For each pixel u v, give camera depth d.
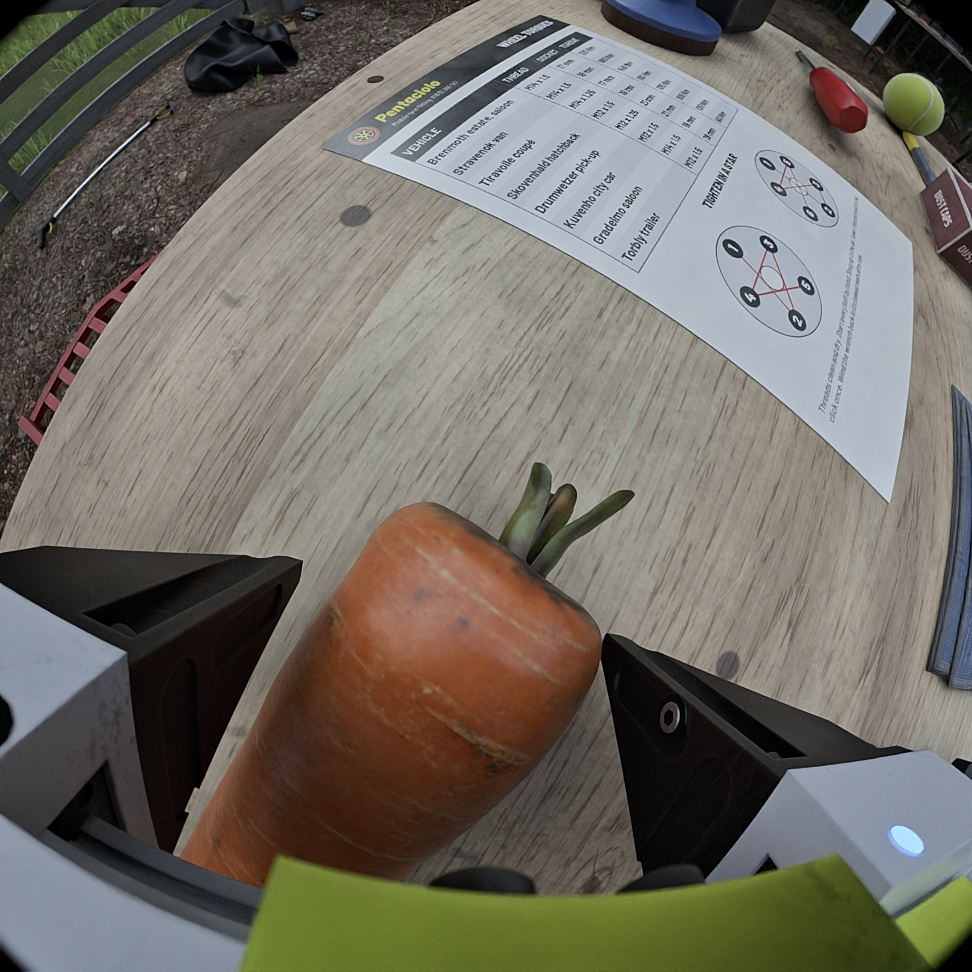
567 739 0.122
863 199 0.177
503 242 0.148
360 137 0.155
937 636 0.131
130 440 0.129
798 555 0.136
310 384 0.135
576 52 0.179
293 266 0.143
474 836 0.115
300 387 0.135
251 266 0.142
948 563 0.139
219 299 0.139
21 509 0.121
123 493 0.126
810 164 0.177
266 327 0.138
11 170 0.789
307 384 0.135
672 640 0.129
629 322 0.146
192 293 0.139
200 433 0.131
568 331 0.143
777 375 0.146
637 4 0.170
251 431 0.132
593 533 0.133
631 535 0.133
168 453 0.129
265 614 0.075
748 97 0.186
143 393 0.132
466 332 0.141
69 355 0.788
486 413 0.137
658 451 0.138
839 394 0.148
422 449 0.134
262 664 0.120
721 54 0.197
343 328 0.139
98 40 1.276
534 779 0.119
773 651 0.129
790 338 0.150
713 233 0.156
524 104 0.164
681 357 0.145
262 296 0.140
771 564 0.134
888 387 0.151
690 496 0.136
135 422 0.130
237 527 0.127
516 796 0.118
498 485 0.133
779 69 0.204
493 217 0.150
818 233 0.164
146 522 0.125
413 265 0.145
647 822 0.059
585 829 0.117
